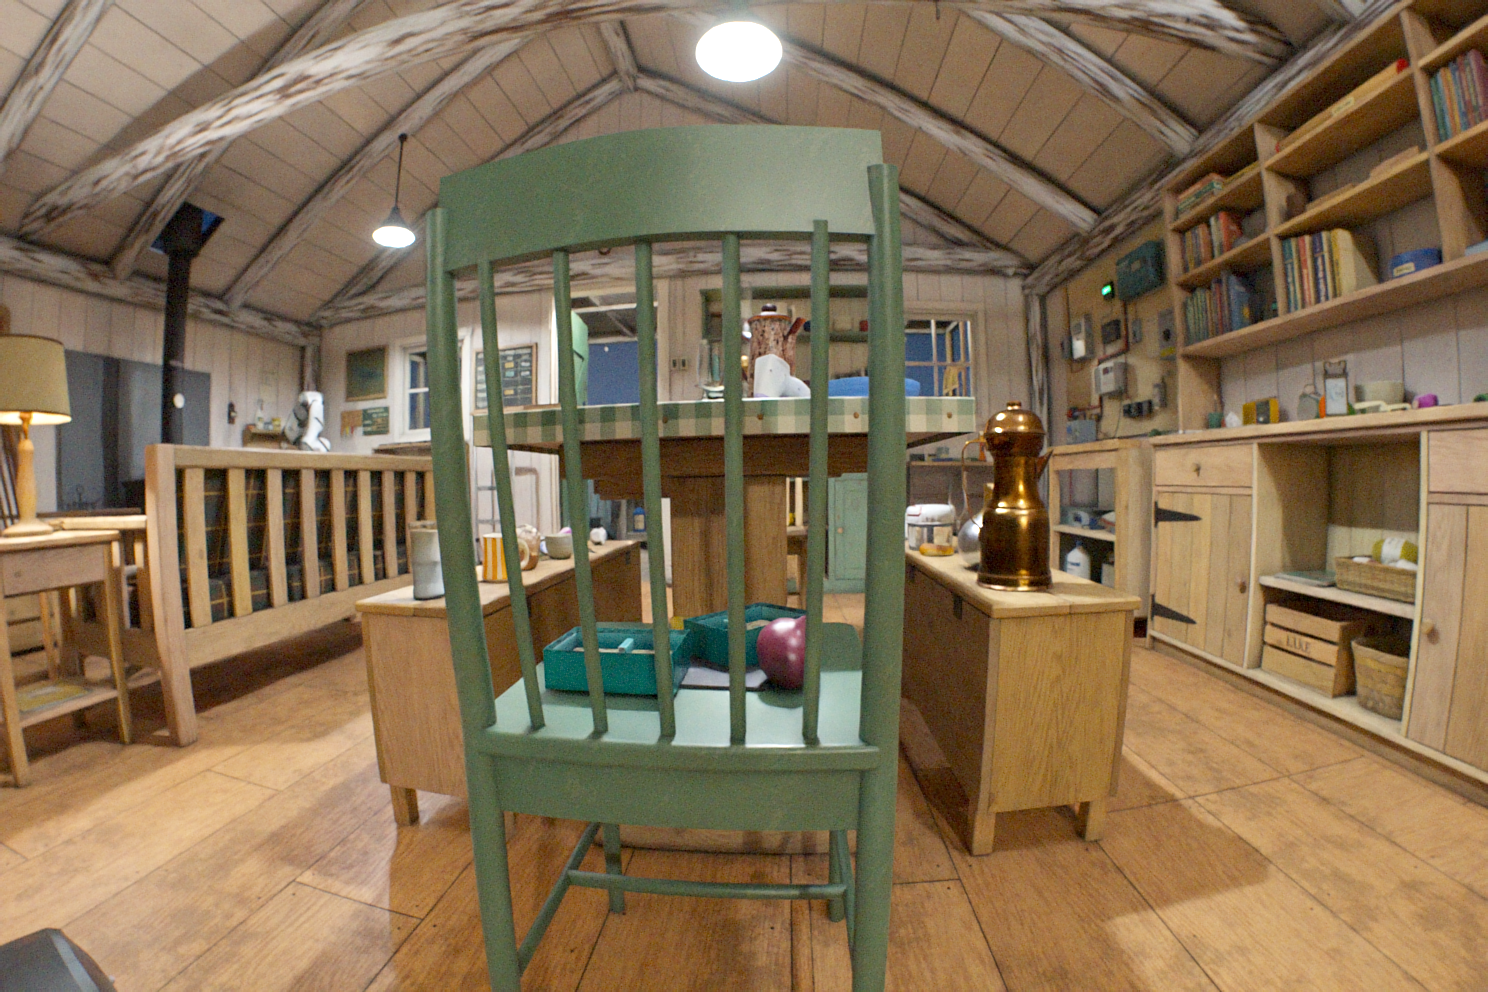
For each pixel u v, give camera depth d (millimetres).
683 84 4074
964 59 2485
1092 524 2764
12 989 198
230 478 1536
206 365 3331
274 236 3325
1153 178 2263
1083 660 969
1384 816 796
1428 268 937
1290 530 1518
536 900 928
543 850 1084
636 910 922
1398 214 1104
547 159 408
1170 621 2020
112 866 741
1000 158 2931
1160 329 2398
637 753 472
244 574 1594
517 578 472
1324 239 1273
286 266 3648
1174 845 927
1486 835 630
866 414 833
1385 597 1061
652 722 518
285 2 2059
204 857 854
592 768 488
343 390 4479
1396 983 467
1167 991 610
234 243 3099
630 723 515
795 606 3468
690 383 4248
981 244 3915
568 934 850
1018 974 715
